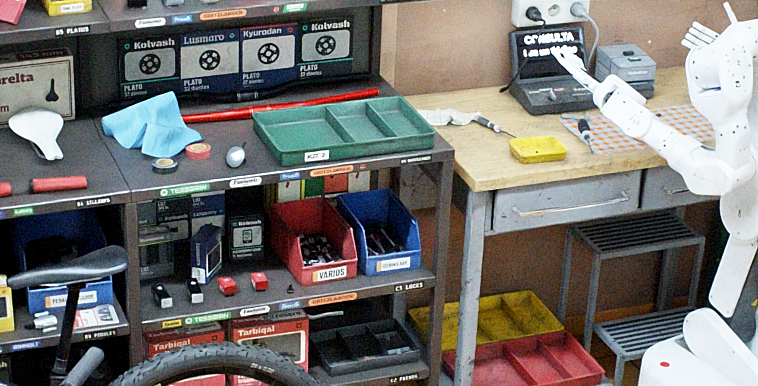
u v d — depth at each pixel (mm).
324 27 4309
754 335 4332
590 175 4175
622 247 4698
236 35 4223
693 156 3946
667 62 4813
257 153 3950
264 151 3962
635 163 4213
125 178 3795
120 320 3905
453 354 4619
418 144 3992
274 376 3707
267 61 4289
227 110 4113
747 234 4032
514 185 4098
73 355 4268
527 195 4142
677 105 4545
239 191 4456
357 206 4329
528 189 4135
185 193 3791
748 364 4151
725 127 3809
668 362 4282
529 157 4136
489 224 4166
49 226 4198
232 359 3642
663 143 3994
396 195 4303
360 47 4403
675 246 4752
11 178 3771
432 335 4248
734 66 3763
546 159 4155
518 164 4142
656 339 4679
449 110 4436
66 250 4103
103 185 3757
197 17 3807
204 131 4055
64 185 3707
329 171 3911
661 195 4309
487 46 4556
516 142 4212
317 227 4313
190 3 3850
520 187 4123
